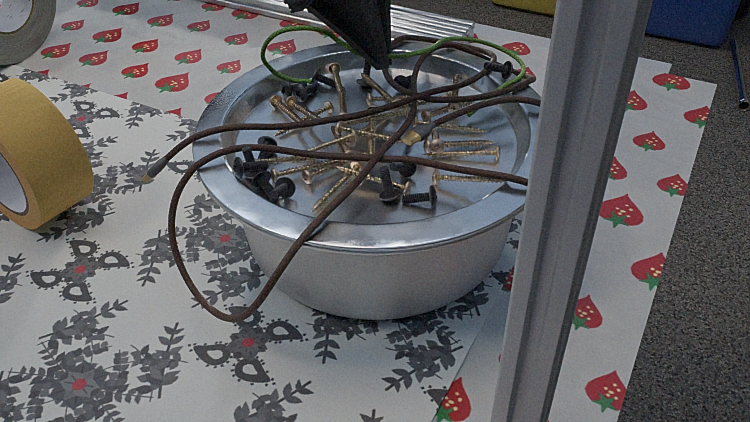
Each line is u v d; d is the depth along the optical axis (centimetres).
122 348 48.3
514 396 27.1
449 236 40.8
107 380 46.3
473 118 52.4
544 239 21.8
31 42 80.8
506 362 25.9
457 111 49.7
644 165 63.7
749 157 208.8
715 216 188.9
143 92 74.6
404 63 58.0
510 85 53.4
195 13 89.2
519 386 27.1
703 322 161.1
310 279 46.6
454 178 45.5
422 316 50.1
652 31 264.6
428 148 48.0
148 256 55.2
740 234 183.4
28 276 53.7
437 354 47.6
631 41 16.8
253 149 46.5
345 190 42.6
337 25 49.7
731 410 143.4
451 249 45.0
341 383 45.9
